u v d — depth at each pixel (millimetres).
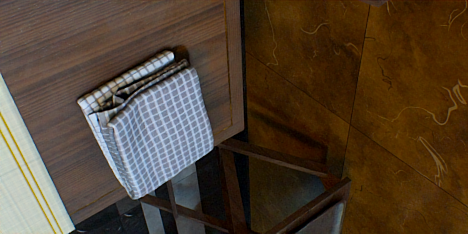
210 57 717
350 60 1306
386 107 1271
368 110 1336
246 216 2438
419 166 1267
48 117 599
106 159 698
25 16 514
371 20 1180
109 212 1912
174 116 642
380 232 1548
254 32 1642
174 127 651
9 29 511
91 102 604
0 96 544
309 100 1550
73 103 611
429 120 1168
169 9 625
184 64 635
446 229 1288
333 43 1333
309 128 1623
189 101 648
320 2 1303
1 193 616
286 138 1781
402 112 1231
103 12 569
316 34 1376
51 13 530
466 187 1165
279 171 1946
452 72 1053
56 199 678
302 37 1436
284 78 1614
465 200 1186
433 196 1273
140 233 2110
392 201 1427
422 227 1366
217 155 2051
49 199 670
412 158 1275
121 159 614
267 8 1518
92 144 667
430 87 1121
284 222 1246
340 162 1560
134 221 2039
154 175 677
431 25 1044
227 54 736
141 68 625
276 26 1520
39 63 553
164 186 2038
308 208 1276
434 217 1306
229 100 797
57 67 570
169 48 660
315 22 1357
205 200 2283
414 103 1184
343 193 1350
